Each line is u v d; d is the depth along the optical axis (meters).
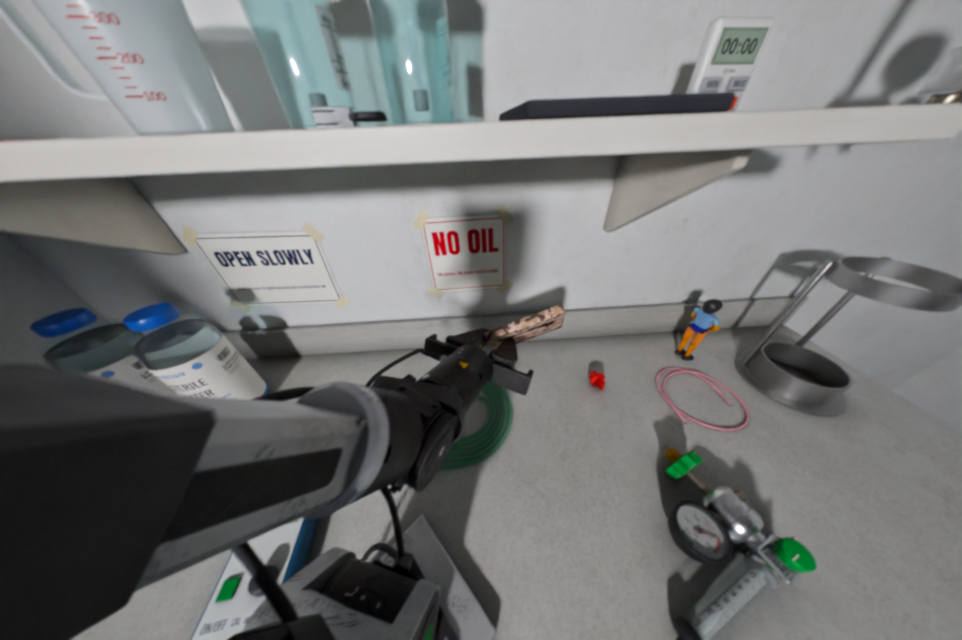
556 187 0.411
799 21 0.313
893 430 0.400
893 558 0.285
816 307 0.605
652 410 0.441
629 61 0.325
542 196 0.418
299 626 0.114
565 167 0.394
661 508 0.329
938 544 0.293
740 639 0.244
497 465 0.377
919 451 0.374
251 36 0.293
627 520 0.320
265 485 0.072
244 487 0.066
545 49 0.314
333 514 0.335
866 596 0.263
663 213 0.447
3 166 0.162
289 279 0.478
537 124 0.165
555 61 0.321
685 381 0.488
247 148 0.163
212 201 0.393
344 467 0.103
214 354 0.388
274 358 0.576
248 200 0.395
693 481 0.330
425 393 0.210
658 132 0.171
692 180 0.265
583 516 0.325
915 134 0.181
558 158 0.386
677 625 0.241
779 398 0.447
